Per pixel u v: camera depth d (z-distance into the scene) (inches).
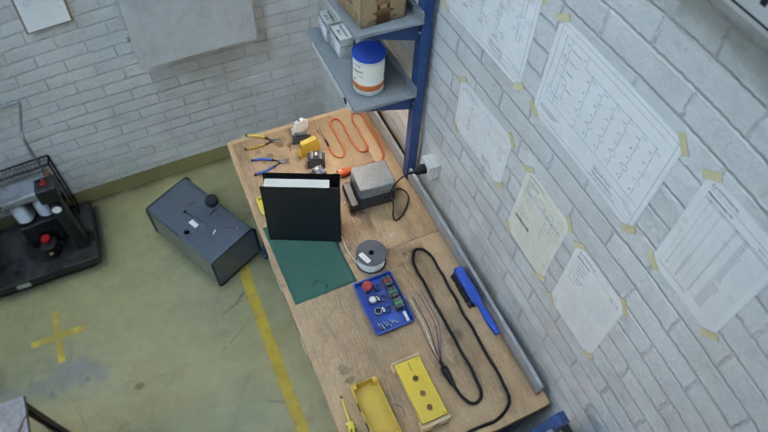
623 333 56.40
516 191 68.35
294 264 86.96
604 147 50.37
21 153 116.44
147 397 108.80
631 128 46.22
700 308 44.71
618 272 54.25
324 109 146.74
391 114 100.83
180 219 121.92
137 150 130.94
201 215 122.71
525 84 59.05
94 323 117.42
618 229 52.25
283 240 89.40
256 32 120.31
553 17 50.91
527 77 58.26
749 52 33.14
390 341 80.28
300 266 86.80
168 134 131.45
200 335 117.10
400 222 92.18
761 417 40.91
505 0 57.01
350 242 89.67
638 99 44.30
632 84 44.43
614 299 56.13
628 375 57.64
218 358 114.36
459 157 80.38
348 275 86.17
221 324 118.76
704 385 46.70
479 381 77.19
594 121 50.50
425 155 88.30
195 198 125.32
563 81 52.80
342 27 84.36
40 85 106.57
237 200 137.67
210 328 118.12
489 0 59.76
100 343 114.85
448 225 92.65
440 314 82.57
